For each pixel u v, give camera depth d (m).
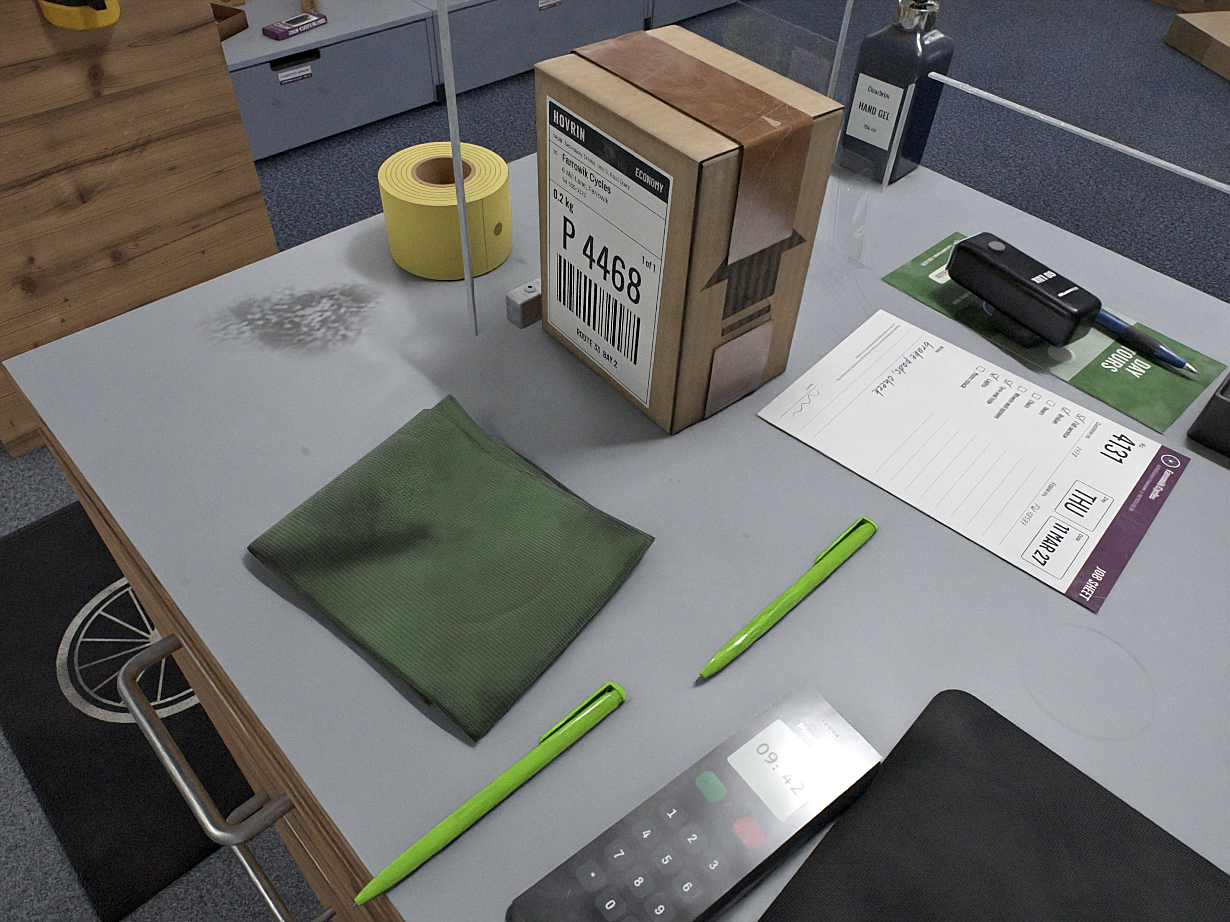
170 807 1.387
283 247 2.472
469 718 0.388
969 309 0.626
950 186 0.748
